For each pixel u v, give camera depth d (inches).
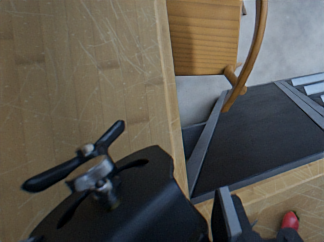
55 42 7.41
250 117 22.74
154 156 4.27
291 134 17.04
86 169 2.95
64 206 3.56
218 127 20.94
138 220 2.95
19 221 6.84
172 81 9.35
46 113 7.22
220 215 3.88
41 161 7.11
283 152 14.33
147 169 3.91
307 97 27.78
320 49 52.18
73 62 7.56
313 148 14.33
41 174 3.19
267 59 47.23
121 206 3.18
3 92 6.88
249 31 46.16
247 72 14.10
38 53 7.24
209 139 18.14
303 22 50.96
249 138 17.34
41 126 7.16
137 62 8.24
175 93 9.54
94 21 7.84
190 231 3.46
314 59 51.42
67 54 7.51
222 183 11.79
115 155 7.82
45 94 7.24
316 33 52.05
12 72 6.99
